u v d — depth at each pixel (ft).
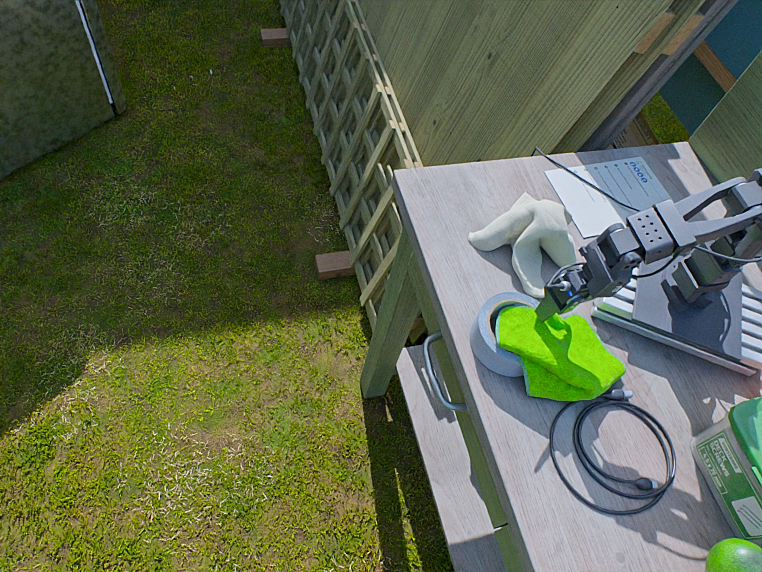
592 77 3.141
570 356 2.532
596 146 3.533
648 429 2.452
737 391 2.608
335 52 6.250
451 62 4.427
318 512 4.781
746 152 3.114
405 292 3.679
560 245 2.709
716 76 4.061
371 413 5.290
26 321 5.330
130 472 4.757
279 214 6.351
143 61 7.371
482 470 2.721
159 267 5.810
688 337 2.542
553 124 3.430
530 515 2.201
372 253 5.824
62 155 6.405
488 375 2.491
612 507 2.257
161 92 7.117
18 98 5.588
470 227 2.914
